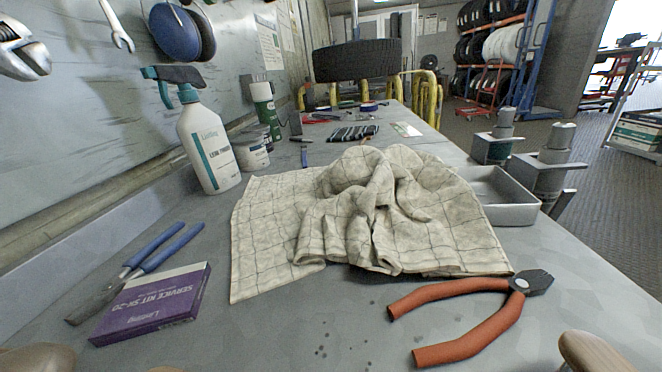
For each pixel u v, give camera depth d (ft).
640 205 5.181
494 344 0.583
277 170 1.836
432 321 0.652
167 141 1.479
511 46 12.052
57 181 0.923
